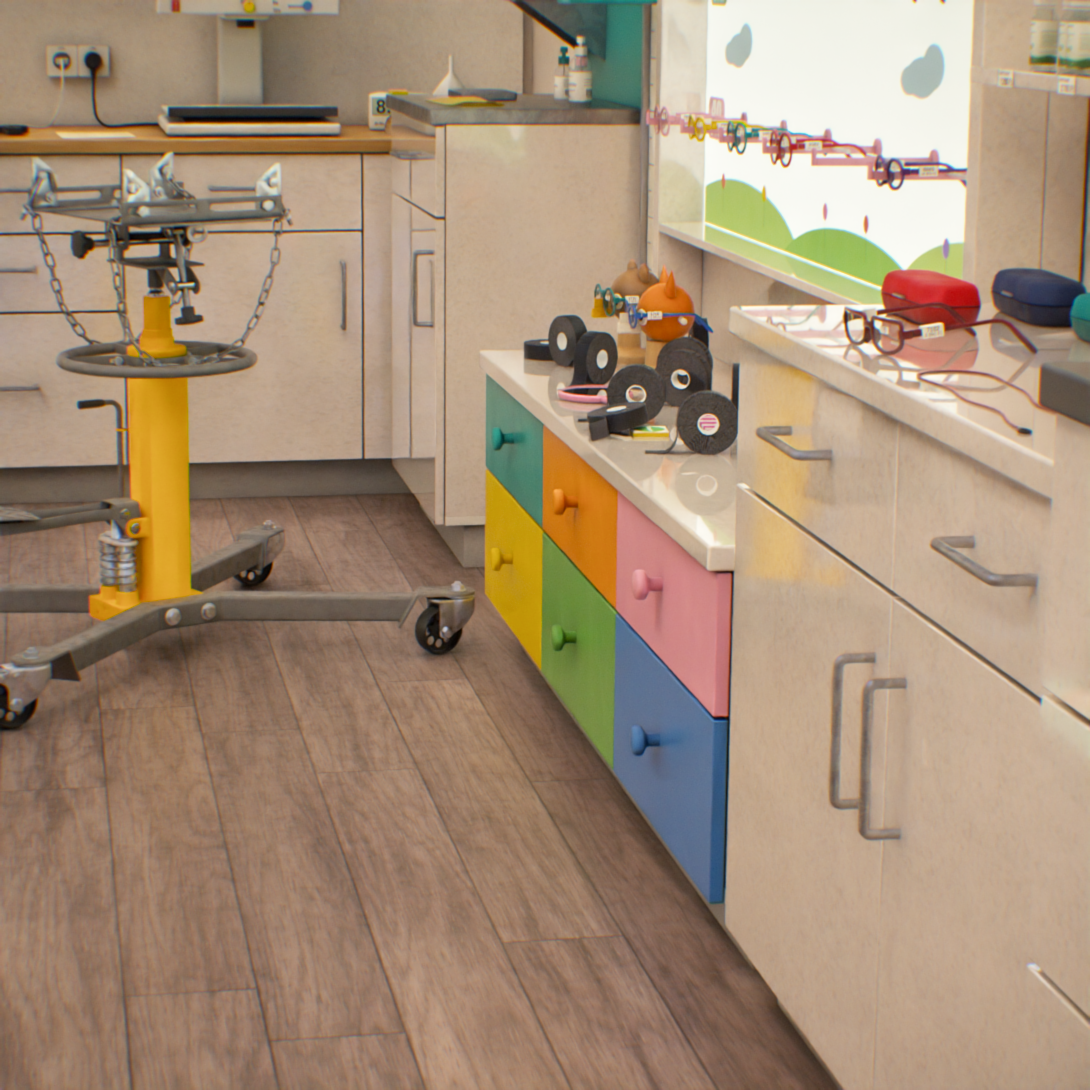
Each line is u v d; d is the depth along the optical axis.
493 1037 2.901
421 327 5.269
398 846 3.536
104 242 4.373
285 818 3.649
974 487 2.136
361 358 5.810
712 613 3.002
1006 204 2.947
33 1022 2.927
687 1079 2.795
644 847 3.543
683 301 4.153
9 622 4.733
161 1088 2.758
